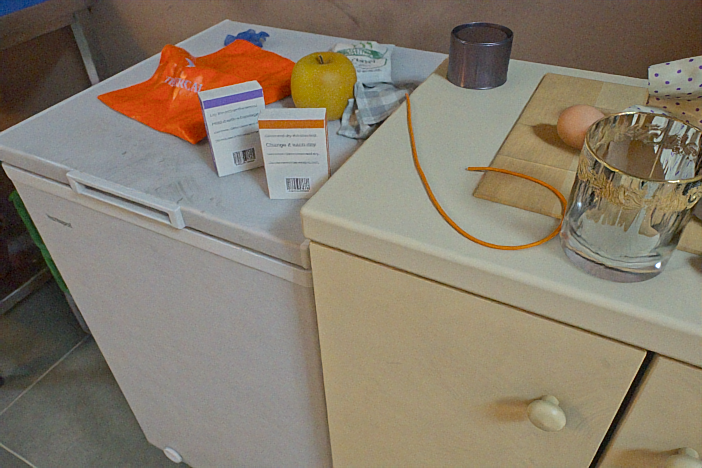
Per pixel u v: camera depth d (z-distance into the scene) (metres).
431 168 0.536
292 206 0.628
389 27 1.064
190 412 1.051
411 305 0.504
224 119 0.638
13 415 1.406
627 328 0.396
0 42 1.234
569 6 0.891
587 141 0.370
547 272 0.417
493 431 0.559
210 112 0.626
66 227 0.829
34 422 1.388
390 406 0.627
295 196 0.637
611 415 0.463
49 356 1.552
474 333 0.485
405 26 1.047
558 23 0.914
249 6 1.192
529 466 0.565
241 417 0.942
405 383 0.584
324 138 0.585
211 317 0.775
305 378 0.748
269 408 0.864
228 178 0.679
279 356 0.746
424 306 0.496
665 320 0.379
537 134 0.571
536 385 0.486
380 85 0.809
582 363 0.444
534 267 0.421
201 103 0.624
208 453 1.147
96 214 0.758
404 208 0.487
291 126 0.577
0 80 1.861
